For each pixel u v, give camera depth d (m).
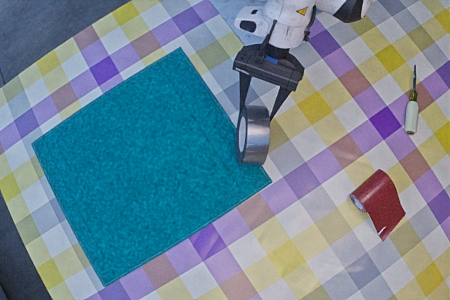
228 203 0.992
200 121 1.050
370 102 1.042
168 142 1.040
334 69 1.072
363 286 0.923
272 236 0.970
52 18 2.122
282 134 1.033
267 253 0.960
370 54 1.078
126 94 1.081
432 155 0.996
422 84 1.048
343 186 0.990
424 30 1.092
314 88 1.061
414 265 0.926
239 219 0.985
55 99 1.096
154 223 0.989
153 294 0.947
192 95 1.069
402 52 1.076
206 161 1.022
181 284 0.951
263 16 0.761
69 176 1.031
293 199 0.990
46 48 2.071
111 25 1.147
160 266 0.965
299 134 1.031
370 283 0.923
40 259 0.981
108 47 1.128
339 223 0.968
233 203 0.991
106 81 1.100
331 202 0.982
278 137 1.032
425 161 0.993
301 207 0.983
